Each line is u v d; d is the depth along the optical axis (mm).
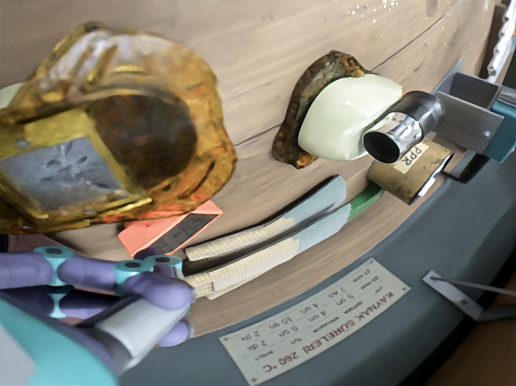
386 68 215
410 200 210
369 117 142
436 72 282
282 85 168
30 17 111
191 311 218
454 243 175
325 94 164
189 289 51
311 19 162
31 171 84
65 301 52
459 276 118
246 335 161
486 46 428
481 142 217
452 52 295
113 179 96
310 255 276
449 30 268
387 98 151
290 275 249
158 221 140
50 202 90
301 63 169
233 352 134
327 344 110
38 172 85
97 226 154
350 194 293
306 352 107
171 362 130
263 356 118
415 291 135
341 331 123
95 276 59
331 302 180
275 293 222
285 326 162
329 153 154
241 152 174
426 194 290
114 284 57
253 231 203
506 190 197
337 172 244
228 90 154
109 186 96
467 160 317
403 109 135
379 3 186
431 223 239
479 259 122
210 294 190
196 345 158
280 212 229
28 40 113
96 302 53
